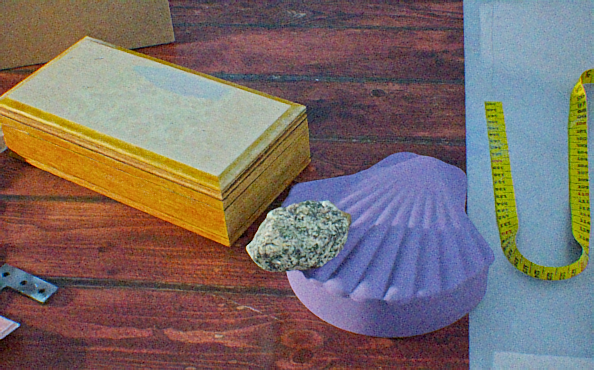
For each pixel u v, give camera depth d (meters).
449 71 0.988
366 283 0.695
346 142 0.905
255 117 0.826
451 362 0.699
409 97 0.956
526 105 0.942
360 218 0.746
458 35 1.041
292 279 0.752
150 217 0.838
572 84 0.966
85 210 0.849
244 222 0.812
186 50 1.045
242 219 0.805
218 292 0.765
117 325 0.743
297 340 0.722
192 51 1.043
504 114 0.932
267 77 0.996
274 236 0.691
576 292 0.749
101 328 0.741
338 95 0.965
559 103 0.942
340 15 1.085
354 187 0.774
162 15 1.033
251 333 0.730
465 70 0.994
